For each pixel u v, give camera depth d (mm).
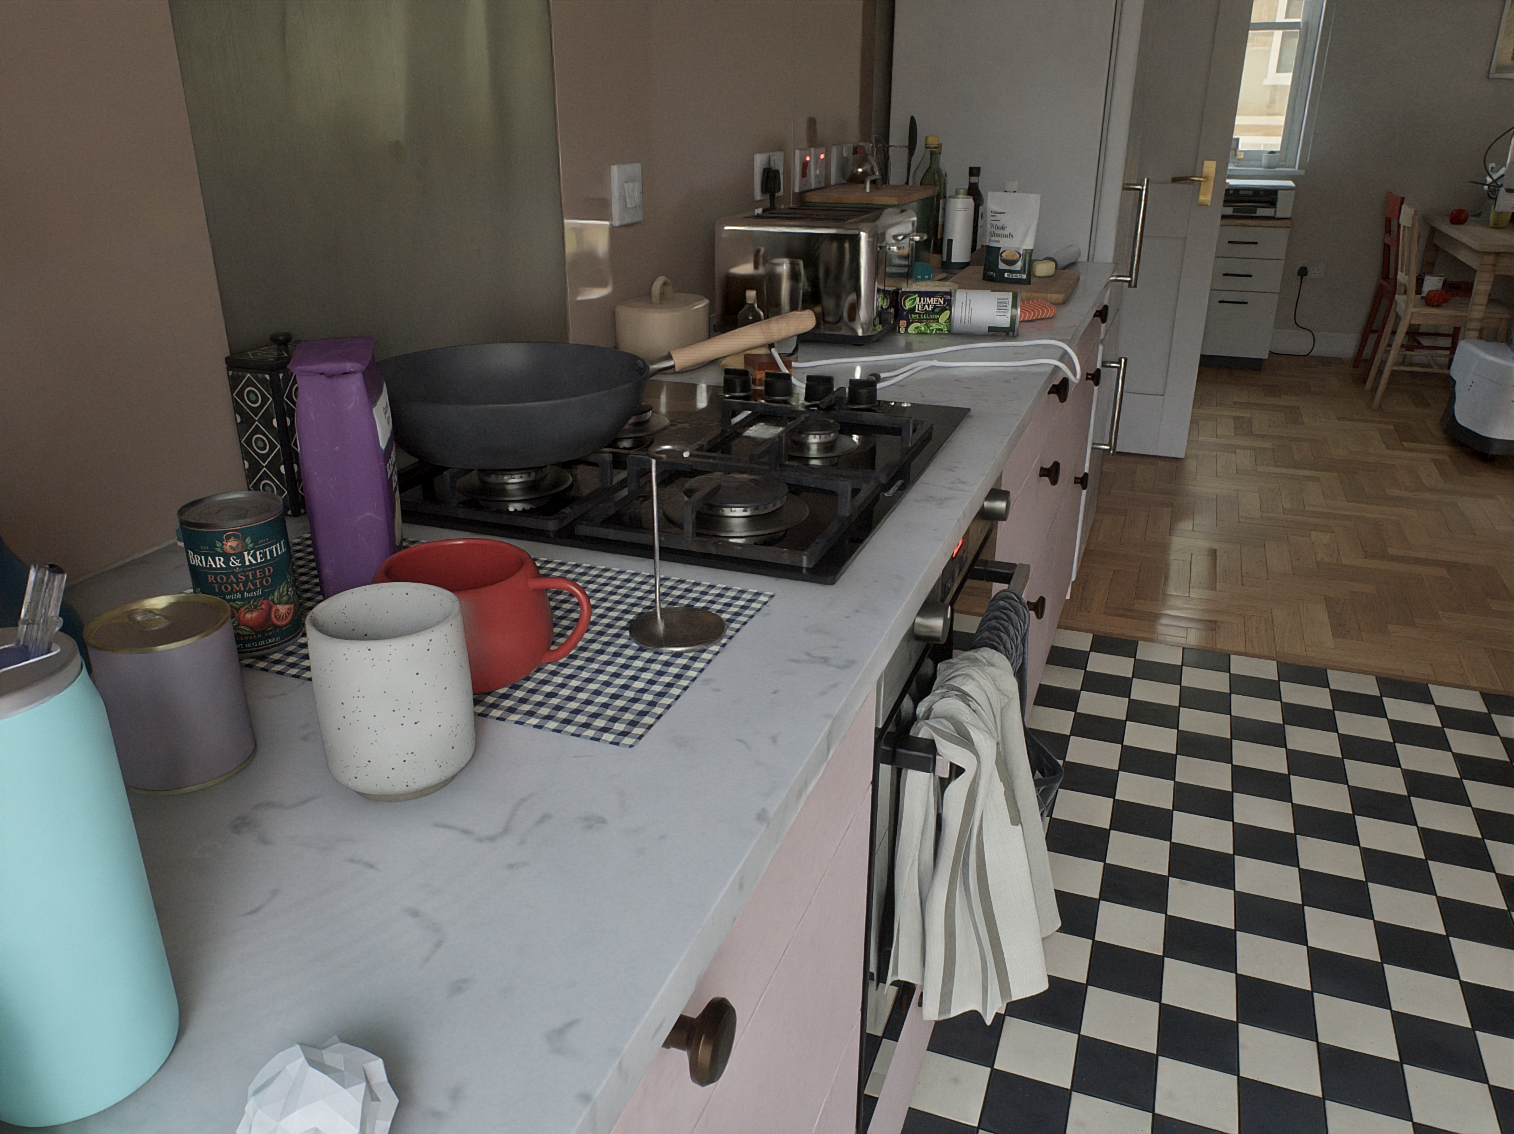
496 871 574
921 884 1103
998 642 1192
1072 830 2125
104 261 903
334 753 616
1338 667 2740
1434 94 5562
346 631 648
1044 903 1163
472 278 1373
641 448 1252
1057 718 2513
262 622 783
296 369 777
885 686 945
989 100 2777
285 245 1084
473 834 604
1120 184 2743
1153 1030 1666
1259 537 3566
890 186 2598
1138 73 2743
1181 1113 1529
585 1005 489
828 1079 964
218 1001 491
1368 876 2000
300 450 794
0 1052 410
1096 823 2146
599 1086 449
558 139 1508
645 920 540
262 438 1040
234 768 656
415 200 1254
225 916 542
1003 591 1311
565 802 631
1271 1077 1586
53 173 853
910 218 1928
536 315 1520
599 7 1558
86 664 745
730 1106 699
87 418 908
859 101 2747
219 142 996
